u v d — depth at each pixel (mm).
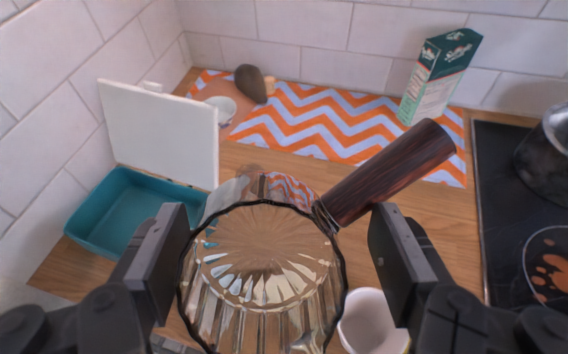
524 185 530
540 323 68
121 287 78
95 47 506
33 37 410
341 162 586
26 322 70
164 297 93
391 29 584
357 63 661
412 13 551
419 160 105
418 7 541
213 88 735
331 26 614
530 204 508
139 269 84
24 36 399
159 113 438
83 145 526
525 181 529
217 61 772
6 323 68
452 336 66
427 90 554
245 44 708
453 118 639
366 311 406
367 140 615
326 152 602
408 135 109
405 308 86
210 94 723
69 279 479
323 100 693
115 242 508
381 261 102
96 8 492
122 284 79
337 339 412
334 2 577
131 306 73
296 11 612
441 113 636
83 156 531
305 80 734
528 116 633
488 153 575
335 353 402
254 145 625
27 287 493
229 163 600
